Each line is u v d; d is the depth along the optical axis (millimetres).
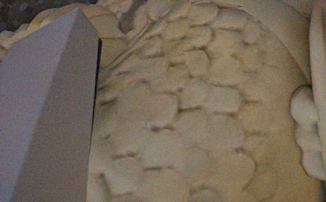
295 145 138
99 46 143
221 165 132
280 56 140
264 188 135
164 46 143
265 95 137
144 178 132
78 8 140
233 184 133
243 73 137
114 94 139
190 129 133
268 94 137
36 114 108
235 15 143
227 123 134
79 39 134
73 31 133
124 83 140
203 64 138
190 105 135
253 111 136
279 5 151
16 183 93
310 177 141
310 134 134
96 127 138
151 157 132
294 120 138
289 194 138
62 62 123
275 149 136
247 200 134
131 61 144
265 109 136
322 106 130
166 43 143
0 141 107
